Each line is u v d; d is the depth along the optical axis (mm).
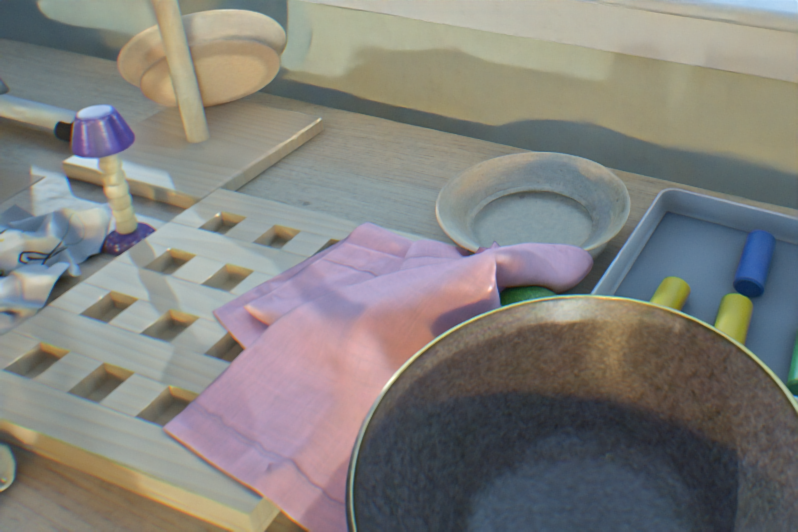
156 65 846
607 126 916
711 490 481
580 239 744
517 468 511
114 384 581
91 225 739
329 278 651
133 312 624
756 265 678
